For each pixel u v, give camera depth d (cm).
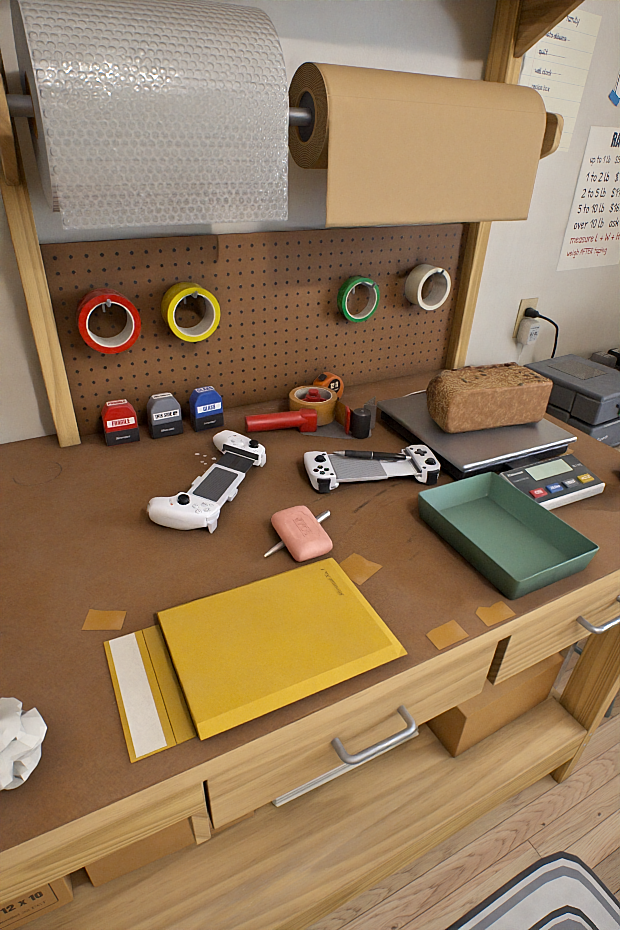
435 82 85.3
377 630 64.1
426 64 106.3
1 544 77.8
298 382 123.5
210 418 108.8
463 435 101.4
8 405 101.0
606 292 167.1
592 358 173.9
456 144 88.9
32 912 87.4
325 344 121.9
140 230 97.1
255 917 90.5
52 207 69.4
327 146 80.6
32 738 48.0
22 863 49.4
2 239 87.9
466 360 152.6
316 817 104.8
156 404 102.1
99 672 60.1
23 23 55.4
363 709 65.4
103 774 50.5
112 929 88.2
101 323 97.1
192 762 51.8
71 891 91.4
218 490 87.1
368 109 79.7
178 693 58.0
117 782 49.9
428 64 106.5
